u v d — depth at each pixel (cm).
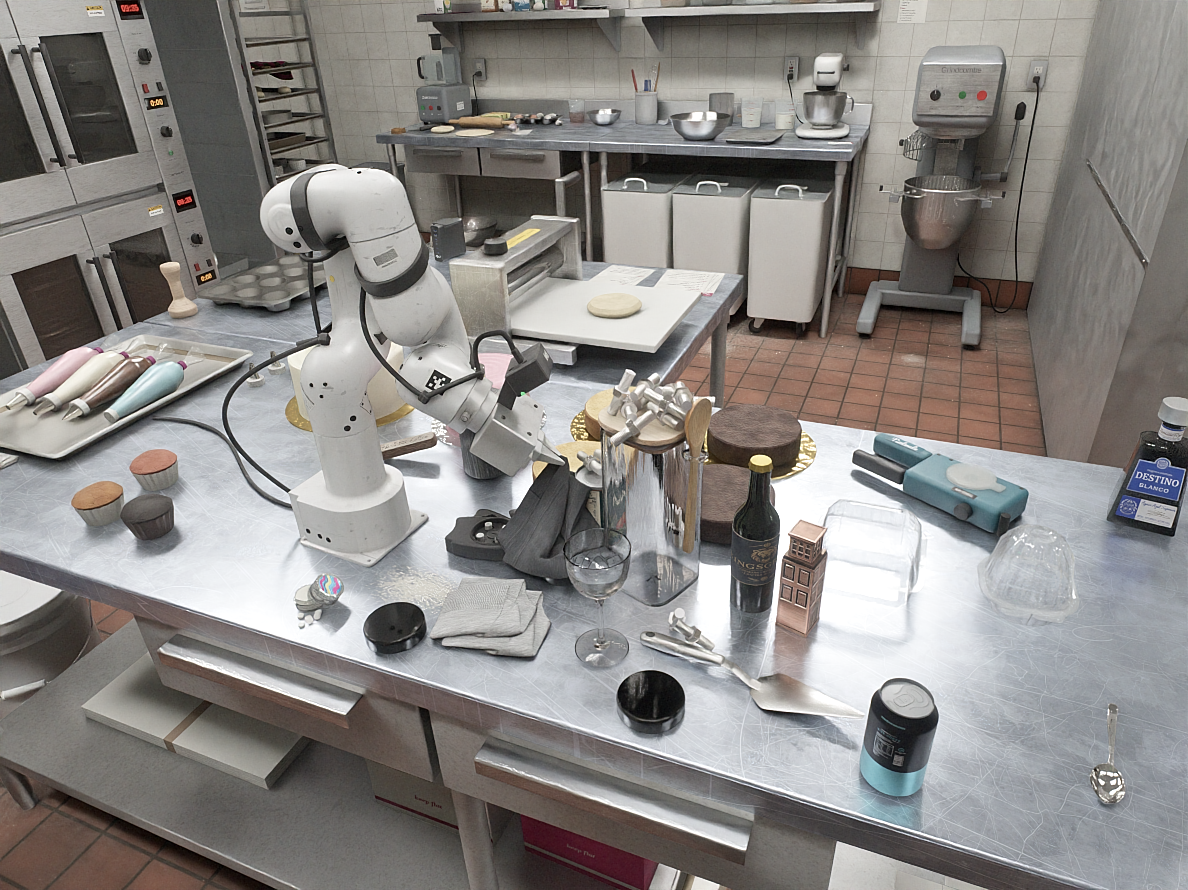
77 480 128.1
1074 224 319.6
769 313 392.0
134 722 167.4
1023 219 403.1
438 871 140.1
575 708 84.1
